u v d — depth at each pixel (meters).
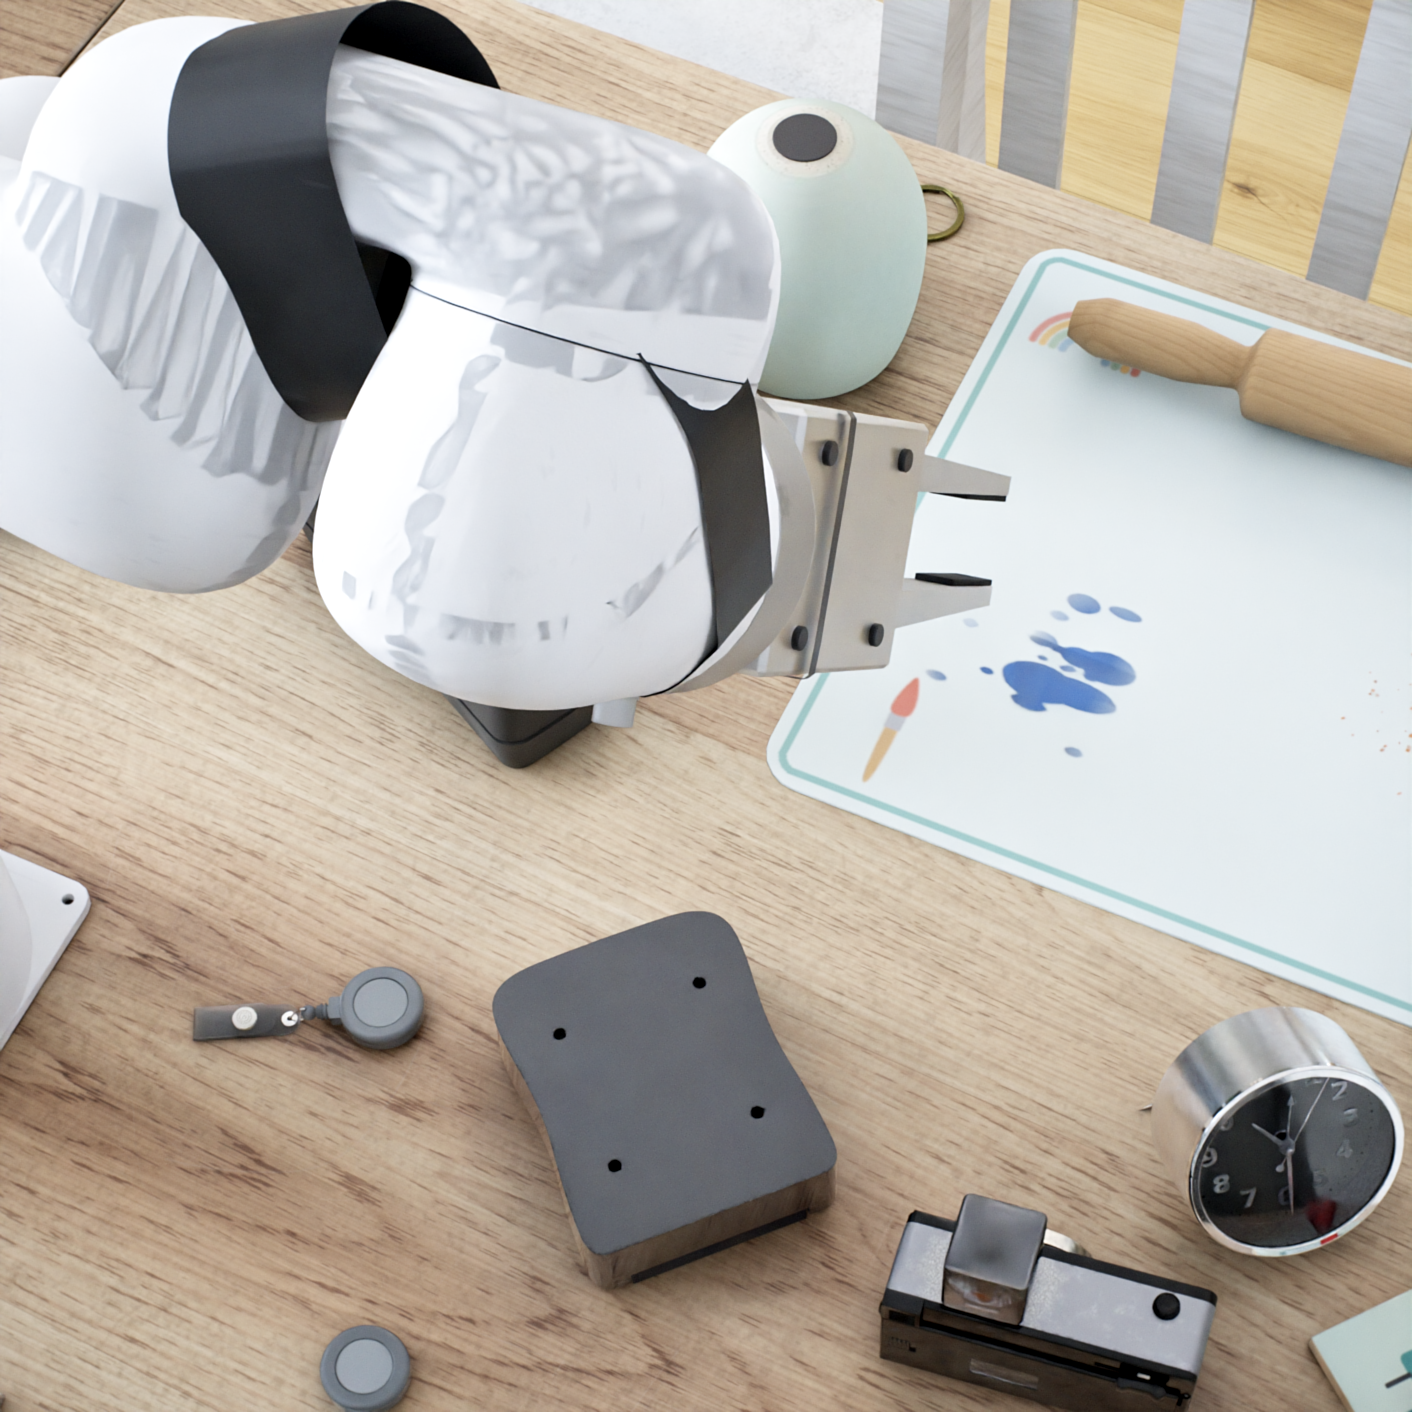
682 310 0.614
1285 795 1.201
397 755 1.227
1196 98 1.493
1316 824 1.194
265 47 0.636
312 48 0.629
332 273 0.635
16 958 1.156
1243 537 1.266
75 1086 1.155
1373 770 1.206
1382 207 1.488
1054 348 1.321
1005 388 1.311
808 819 1.205
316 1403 1.087
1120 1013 1.156
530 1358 1.093
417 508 0.614
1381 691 1.225
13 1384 1.094
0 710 1.245
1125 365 1.298
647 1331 1.097
